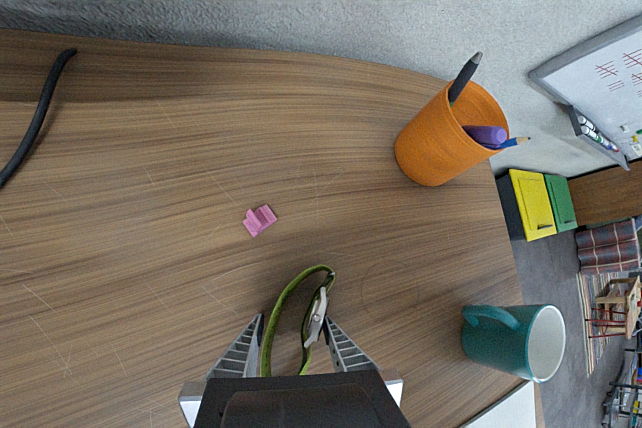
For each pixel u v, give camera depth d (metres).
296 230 0.165
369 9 0.146
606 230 2.019
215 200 0.117
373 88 0.208
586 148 0.827
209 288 0.115
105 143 0.054
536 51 0.268
